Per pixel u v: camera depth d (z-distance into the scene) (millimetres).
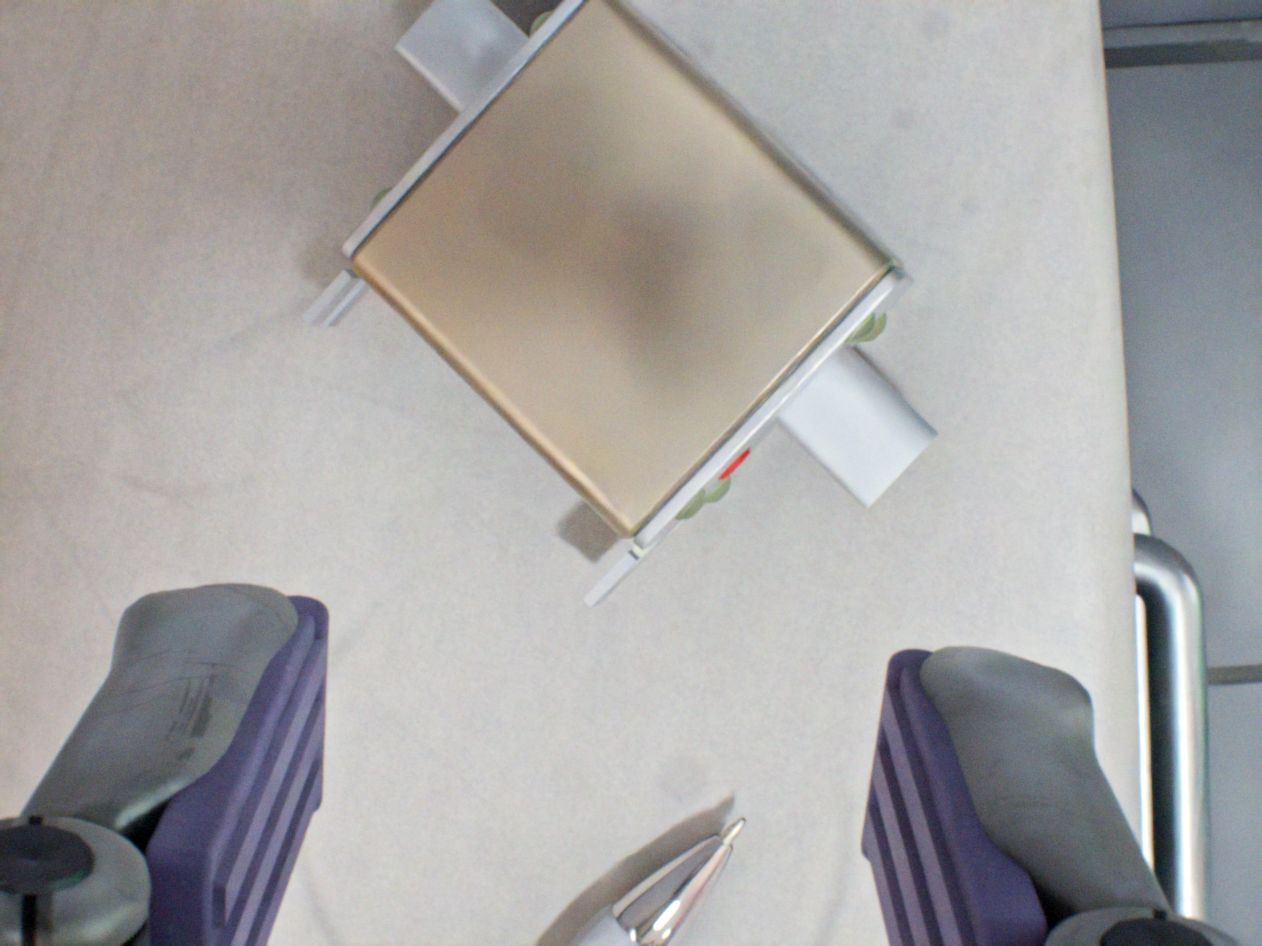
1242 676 991
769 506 272
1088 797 122
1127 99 983
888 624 270
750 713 274
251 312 283
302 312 282
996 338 265
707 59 269
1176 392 988
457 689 281
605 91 243
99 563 289
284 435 283
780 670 273
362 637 283
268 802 120
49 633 292
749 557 273
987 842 116
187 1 282
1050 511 265
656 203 242
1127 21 893
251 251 282
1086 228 263
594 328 245
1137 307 989
